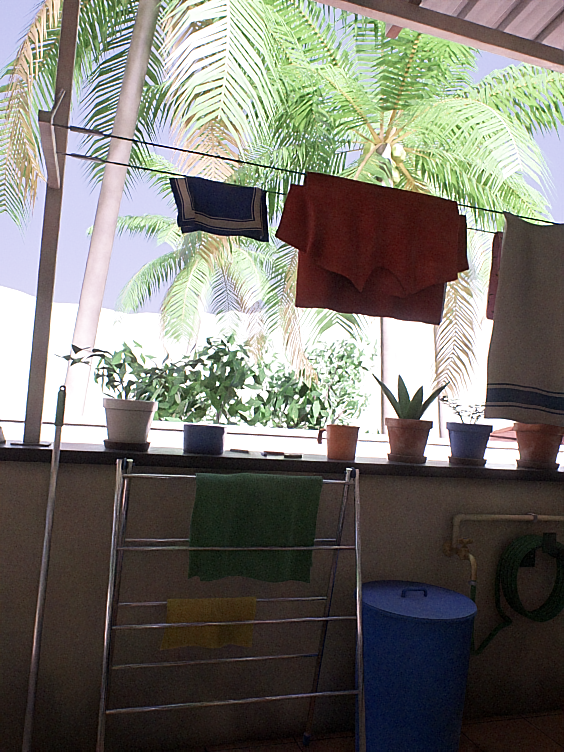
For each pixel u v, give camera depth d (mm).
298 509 1764
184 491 1923
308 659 2036
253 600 1809
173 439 4764
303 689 2028
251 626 1795
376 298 1754
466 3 2506
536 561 2329
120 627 1532
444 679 1737
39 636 1602
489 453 5657
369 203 1705
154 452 1908
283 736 2003
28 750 1518
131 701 1857
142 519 1881
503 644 2274
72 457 1794
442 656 1732
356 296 1731
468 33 2394
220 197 1761
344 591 2082
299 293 1698
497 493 2282
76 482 1824
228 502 1680
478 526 2253
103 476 1849
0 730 1744
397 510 2152
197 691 1920
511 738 2103
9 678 1755
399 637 1741
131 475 1626
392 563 2141
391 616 1745
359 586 1750
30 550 1781
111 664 1718
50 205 1901
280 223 1651
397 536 2149
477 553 2249
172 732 1893
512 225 1847
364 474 2116
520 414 1848
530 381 1887
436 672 1729
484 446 2336
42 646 1784
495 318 1823
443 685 1737
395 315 1764
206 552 1659
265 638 1992
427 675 1726
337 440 2127
